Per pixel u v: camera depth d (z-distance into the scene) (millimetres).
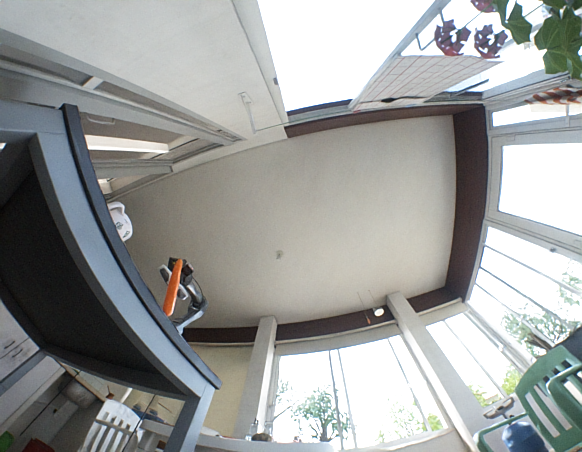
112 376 360
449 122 1567
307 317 2430
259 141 1519
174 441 217
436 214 1909
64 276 279
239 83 486
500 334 1244
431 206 1880
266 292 2293
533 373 450
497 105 1009
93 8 110
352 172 1793
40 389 525
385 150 1709
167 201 1926
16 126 104
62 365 742
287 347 2024
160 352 277
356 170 1785
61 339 417
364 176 1802
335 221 1963
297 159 1767
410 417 6478
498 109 1025
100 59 193
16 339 512
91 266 201
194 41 259
